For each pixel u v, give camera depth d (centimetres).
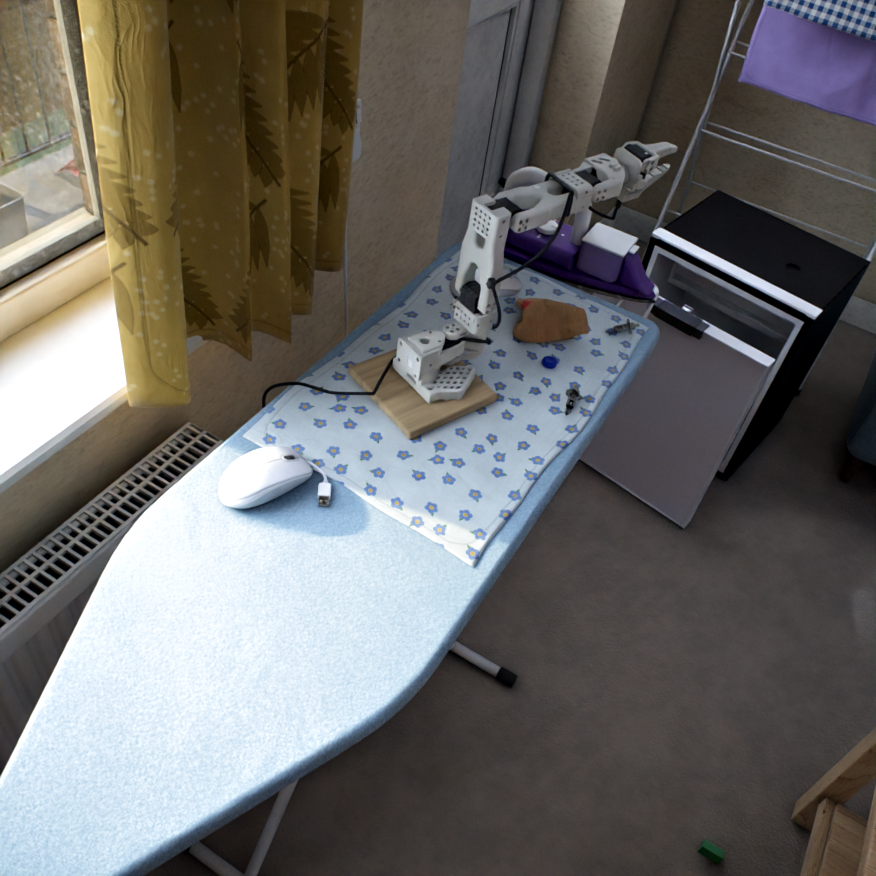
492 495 104.7
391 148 148.5
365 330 124.4
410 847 159.0
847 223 279.1
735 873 162.5
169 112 82.0
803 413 259.9
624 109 268.4
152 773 77.0
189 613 88.7
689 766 176.5
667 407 205.3
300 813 161.0
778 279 204.9
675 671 191.8
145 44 76.8
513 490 105.7
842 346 286.7
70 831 72.8
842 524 229.4
